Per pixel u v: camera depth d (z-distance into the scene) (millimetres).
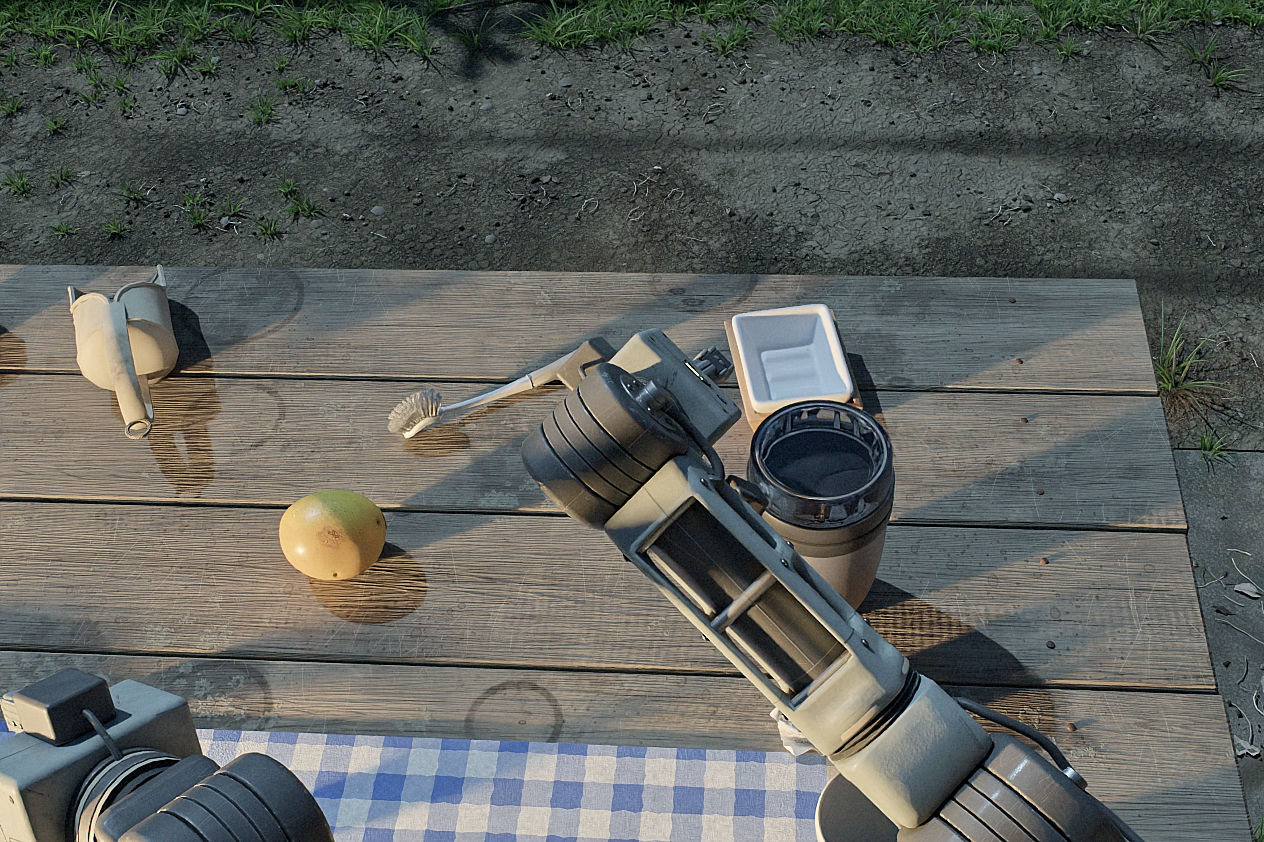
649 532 858
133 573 1287
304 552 1229
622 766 1137
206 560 1293
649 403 868
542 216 2810
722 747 1148
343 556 1232
